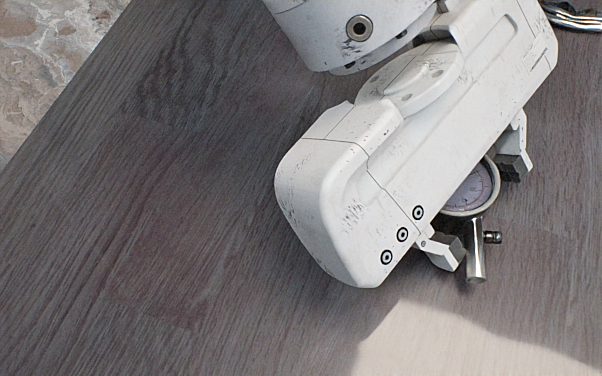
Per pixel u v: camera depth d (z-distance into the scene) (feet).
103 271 1.129
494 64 0.964
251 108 1.332
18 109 1.375
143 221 1.185
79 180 1.250
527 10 0.989
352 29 0.756
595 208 1.141
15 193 1.242
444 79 0.842
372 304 1.061
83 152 1.291
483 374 0.982
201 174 1.240
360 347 1.019
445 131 0.922
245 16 1.503
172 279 1.111
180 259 1.133
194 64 1.420
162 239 1.160
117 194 1.225
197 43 1.459
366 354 1.012
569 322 1.021
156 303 1.086
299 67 1.394
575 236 1.110
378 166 0.864
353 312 1.054
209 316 1.066
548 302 1.043
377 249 0.875
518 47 0.992
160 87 1.385
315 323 1.047
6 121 1.357
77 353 1.043
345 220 0.808
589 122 1.255
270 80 1.376
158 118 1.332
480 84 0.952
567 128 1.249
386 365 1.000
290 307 1.067
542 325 1.021
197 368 1.016
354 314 1.052
